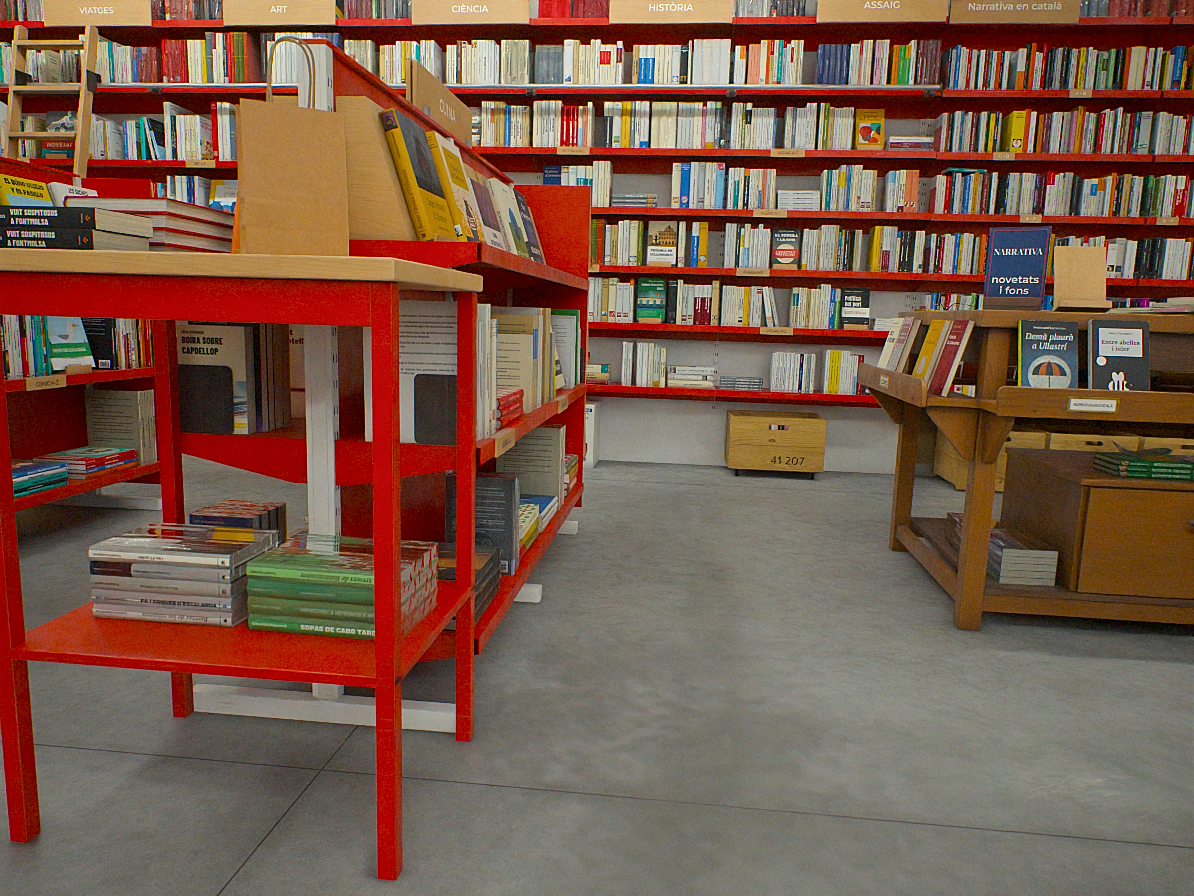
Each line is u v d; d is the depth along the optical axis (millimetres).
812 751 1672
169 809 1416
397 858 1254
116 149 4794
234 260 1116
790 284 4691
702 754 1648
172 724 1701
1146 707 1914
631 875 1285
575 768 1583
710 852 1346
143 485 3903
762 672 2040
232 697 1741
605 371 4634
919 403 2284
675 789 1523
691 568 2871
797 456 4496
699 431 4886
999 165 4482
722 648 2181
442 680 1942
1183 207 4220
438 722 1699
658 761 1617
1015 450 2777
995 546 2422
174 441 1643
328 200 1223
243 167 1169
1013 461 2787
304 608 1340
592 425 4649
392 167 1597
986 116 4258
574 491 3089
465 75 4476
